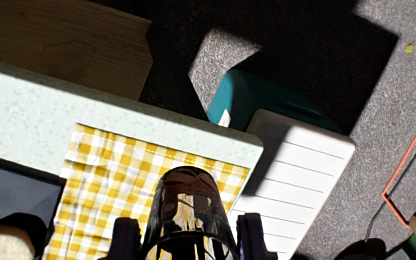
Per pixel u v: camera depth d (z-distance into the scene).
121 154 0.508
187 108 0.638
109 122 0.489
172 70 0.753
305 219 1.220
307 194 1.182
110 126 0.491
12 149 0.478
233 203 0.572
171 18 1.227
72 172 0.505
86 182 0.515
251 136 0.556
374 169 1.621
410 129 1.577
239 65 1.331
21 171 0.492
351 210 1.688
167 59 0.794
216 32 1.272
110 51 0.987
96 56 0.985
